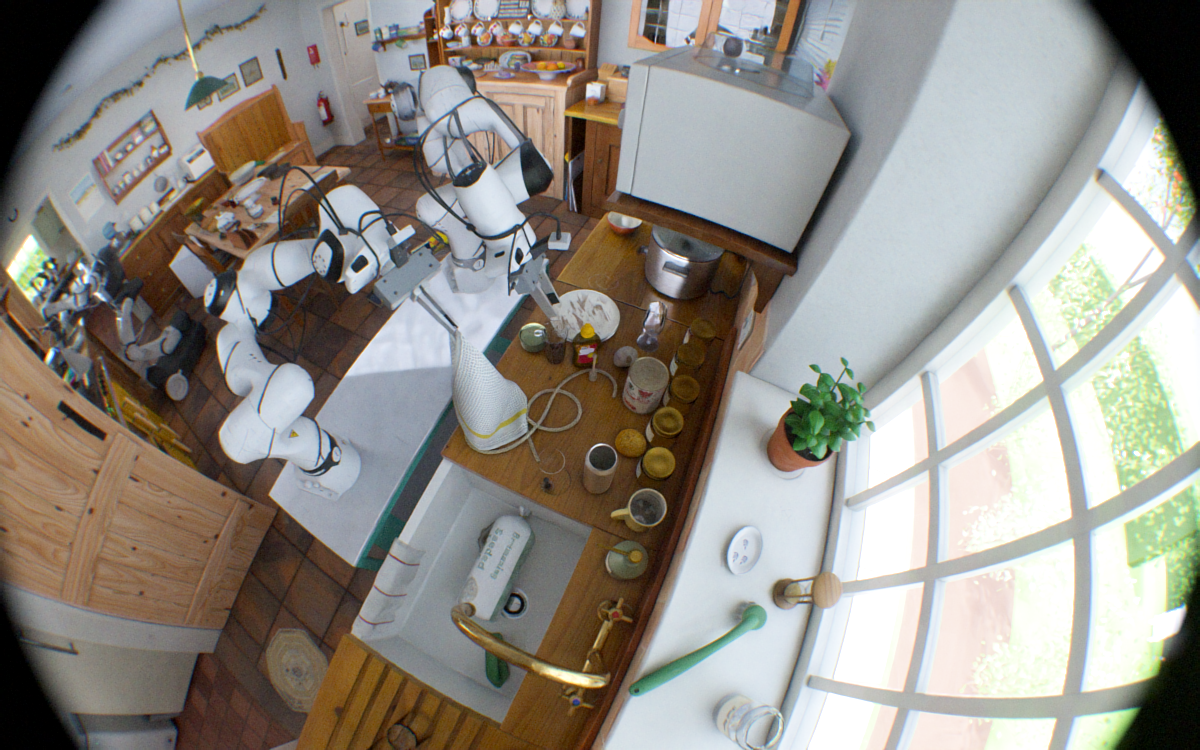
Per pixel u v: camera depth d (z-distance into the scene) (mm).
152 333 1988
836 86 560
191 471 921
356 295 2255
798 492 627
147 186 1511
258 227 1532
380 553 1478
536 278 709
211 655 979
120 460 564
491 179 542
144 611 600
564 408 967
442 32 2042
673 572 664
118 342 1895
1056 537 148
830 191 513
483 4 1904
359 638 660
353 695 558
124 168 1133
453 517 1024
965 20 120
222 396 1773
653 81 454
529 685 630
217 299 540
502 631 897
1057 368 196
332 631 1247
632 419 965
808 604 521
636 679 463
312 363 1959
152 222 1608
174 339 1656
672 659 478
